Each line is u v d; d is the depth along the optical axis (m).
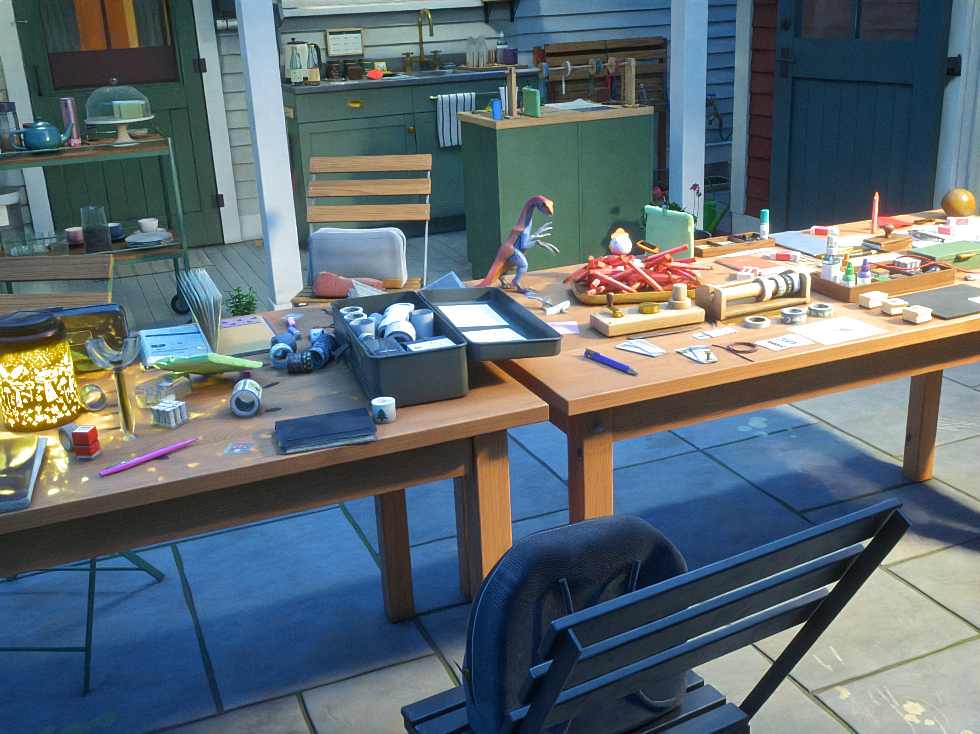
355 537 2.790
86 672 2.207
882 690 2.097
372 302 1.929
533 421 1.624
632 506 2.883
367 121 5.847
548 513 2.876
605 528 1.279
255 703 2.156
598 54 6.688
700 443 3.255
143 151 4.165
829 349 1.815
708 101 7.194
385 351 1.632
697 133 4.863
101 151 4.119
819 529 1.041
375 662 2.263
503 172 4.722
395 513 2.317
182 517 1.510
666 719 1.360
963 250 2.226
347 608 2.467
